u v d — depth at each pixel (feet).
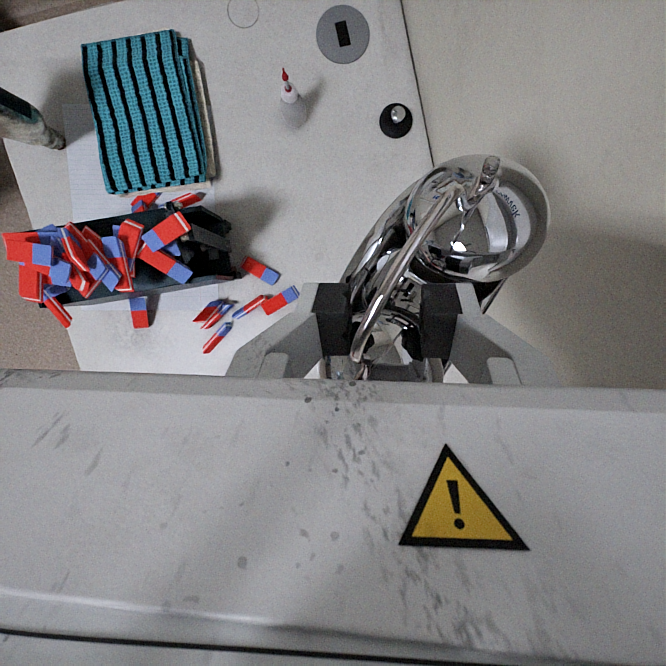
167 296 1.722
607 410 0.187
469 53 1.116
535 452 0.173
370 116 1.635
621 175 0.669
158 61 1.527
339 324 0.325
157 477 0.178
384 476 0.170
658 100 0.570
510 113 0.974
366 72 1.613
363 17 1.581
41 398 0.223
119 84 1.536
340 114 1.633
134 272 1.315
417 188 0.383
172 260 1.267
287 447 0.185
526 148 0.939
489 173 0.321
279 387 0.218
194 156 1.565
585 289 0.839
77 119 1.627
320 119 1.635
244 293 1.725
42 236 1.167
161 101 1.543
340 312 0.315
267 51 1.600
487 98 1.072
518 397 0.199
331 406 0.202
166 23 1.585
